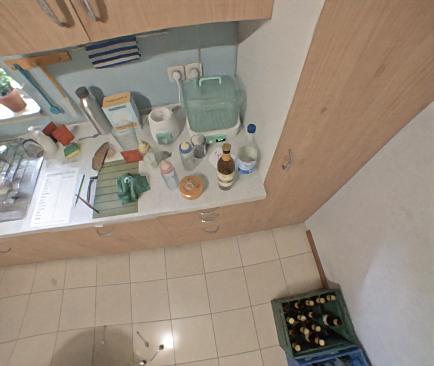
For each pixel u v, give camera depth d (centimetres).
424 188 64.2
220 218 113.4
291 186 91.8
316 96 46.8
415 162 66.0
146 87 97.9
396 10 31.5
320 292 119.2
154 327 133.9
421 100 53.0
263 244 162.1
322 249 143.1
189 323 135.1
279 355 122.8
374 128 62.0
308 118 53.6
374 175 86.3
